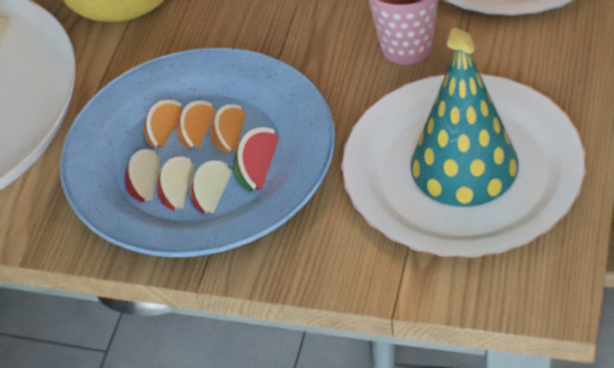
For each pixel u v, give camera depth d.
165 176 1.289
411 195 1.274
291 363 2.064
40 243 1.283
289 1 1.472
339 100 1.366
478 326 1.170
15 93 1.419
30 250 1.279
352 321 1.200
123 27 1.473
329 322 1.210
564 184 1.248
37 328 2.156
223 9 1.475
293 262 1.237
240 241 1.227
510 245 1.204
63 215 1.304
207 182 1.285
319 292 1.212
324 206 1.277
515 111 1.322
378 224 1.237
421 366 1.801
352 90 1.373
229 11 1.472
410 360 2.045
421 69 1.383
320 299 1.207
